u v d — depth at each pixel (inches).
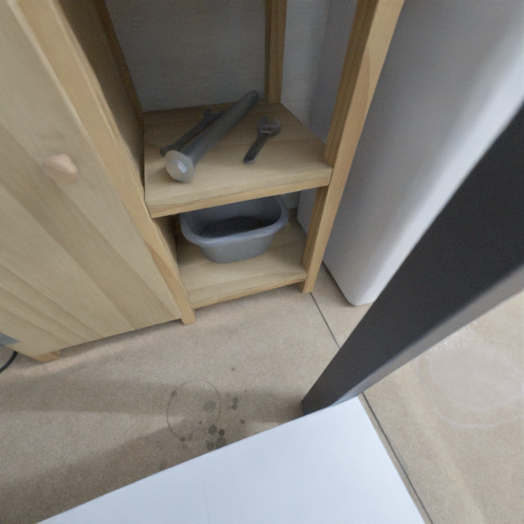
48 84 9.41
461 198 4.57
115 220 14.40
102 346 25.90
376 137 18.26
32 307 17.74
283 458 12.55
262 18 22.25
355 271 25.16
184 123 22.59
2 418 21.93
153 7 19.98
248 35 22.79
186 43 21.99
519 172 3.73
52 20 8.77
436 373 23.81
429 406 22.03
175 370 24.27
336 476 12.09
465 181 4.44
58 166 10.38
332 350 25.38
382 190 18.90
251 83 25.63
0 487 19.08
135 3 19.59
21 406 22.48
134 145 18.87
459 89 12.48
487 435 20.73
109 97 14.95
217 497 11.67
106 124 11.34
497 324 27.04
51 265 15.48
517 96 12.24
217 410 22.00
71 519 11.36
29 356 23.28
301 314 28.11
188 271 27.02
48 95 9.63
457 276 4.99
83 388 23.30
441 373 23.81
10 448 20.57
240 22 22.01
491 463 19.60
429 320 5.93
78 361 24.93
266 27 22.27
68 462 19.87
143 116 23.90
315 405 17.35
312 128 26.76
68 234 14.21
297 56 25.07
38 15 8.62
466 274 4.81
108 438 20.78
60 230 13.89
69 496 18.63
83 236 14.58
